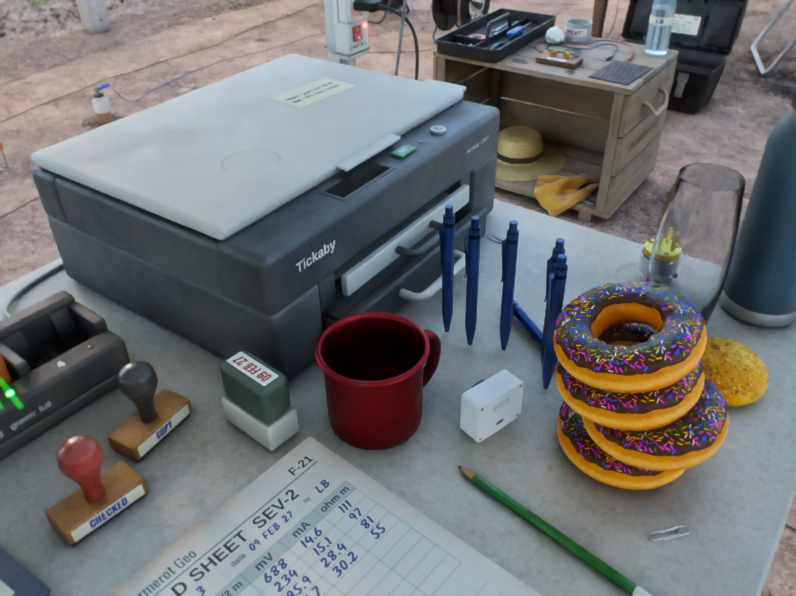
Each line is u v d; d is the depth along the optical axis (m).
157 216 0.616
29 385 0.574
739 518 0.515
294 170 0.652
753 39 3.968
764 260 0.657
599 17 3.492
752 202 0.654
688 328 0.477
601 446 0.517
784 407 0.605
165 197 0.612
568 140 2.701
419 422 0.586
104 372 0.617
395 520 0.516
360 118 0.752
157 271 0.650
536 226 0.859
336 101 0.794
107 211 0.649
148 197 0.613
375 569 0.484
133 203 0.622
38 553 0.499
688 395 0.487
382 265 0.679
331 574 0.482
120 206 0.635
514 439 0.580
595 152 2.662
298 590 0.472
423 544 0.500
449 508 0.526
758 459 0.559
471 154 0.780
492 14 2.591
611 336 0.542
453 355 0.667
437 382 0.637
